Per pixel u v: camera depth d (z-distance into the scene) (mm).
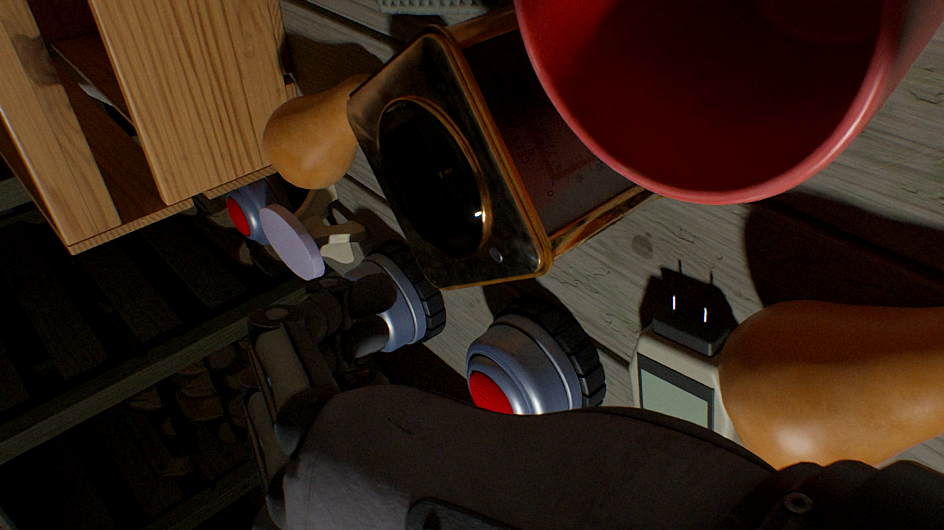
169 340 1530
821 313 253
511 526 102
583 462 101
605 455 101
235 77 536
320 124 474
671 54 225
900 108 230
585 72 212
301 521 124
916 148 232
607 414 108
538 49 207
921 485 83
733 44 234
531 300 442
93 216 514
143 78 490
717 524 94
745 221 298
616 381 420
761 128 199
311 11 503
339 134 475
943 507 79
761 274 304
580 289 407
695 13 233
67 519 1757
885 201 248
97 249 1830
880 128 238
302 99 496
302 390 132
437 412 117
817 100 200
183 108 520
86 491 1819
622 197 246
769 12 240
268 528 176
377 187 548
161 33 484
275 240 617
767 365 249
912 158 235
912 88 225
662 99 216
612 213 243
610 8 218
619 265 372
